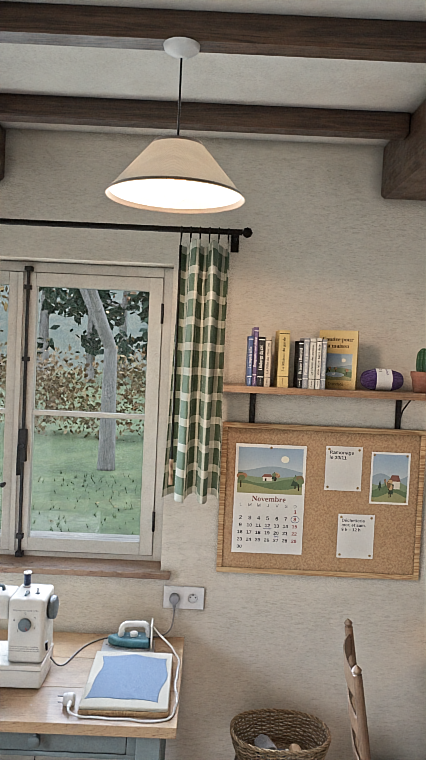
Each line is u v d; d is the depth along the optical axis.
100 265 2.565
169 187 1.556
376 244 2.458
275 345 2.388
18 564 2.493
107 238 2.453
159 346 2.570
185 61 1.808
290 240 2.456
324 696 2.525
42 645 2.058
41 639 2.054
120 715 1.919
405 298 2.466
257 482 2.478
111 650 2.316
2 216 2.449
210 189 1.677
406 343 2.473
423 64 1.760
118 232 2.453
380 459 2.478
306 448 2.474
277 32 1.533
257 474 2.477
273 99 2.048
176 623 2.512
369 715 2.529
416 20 1.535
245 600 2.509
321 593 2.509
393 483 2.482
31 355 2.569
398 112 2.101
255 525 2.485
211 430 2.424
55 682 2.098
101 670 2.130
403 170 2.159
